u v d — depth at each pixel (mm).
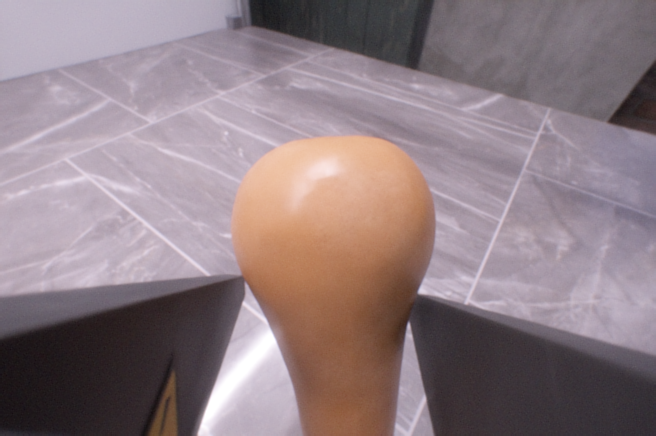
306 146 82
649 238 306
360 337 81
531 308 245
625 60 890
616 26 865
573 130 461
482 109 499
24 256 262
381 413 92
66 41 542
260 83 537
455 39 1120
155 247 274
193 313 64
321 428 90
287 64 608
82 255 265
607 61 913
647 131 1092
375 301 78
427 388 88
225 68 581
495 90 1132
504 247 290
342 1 1153
